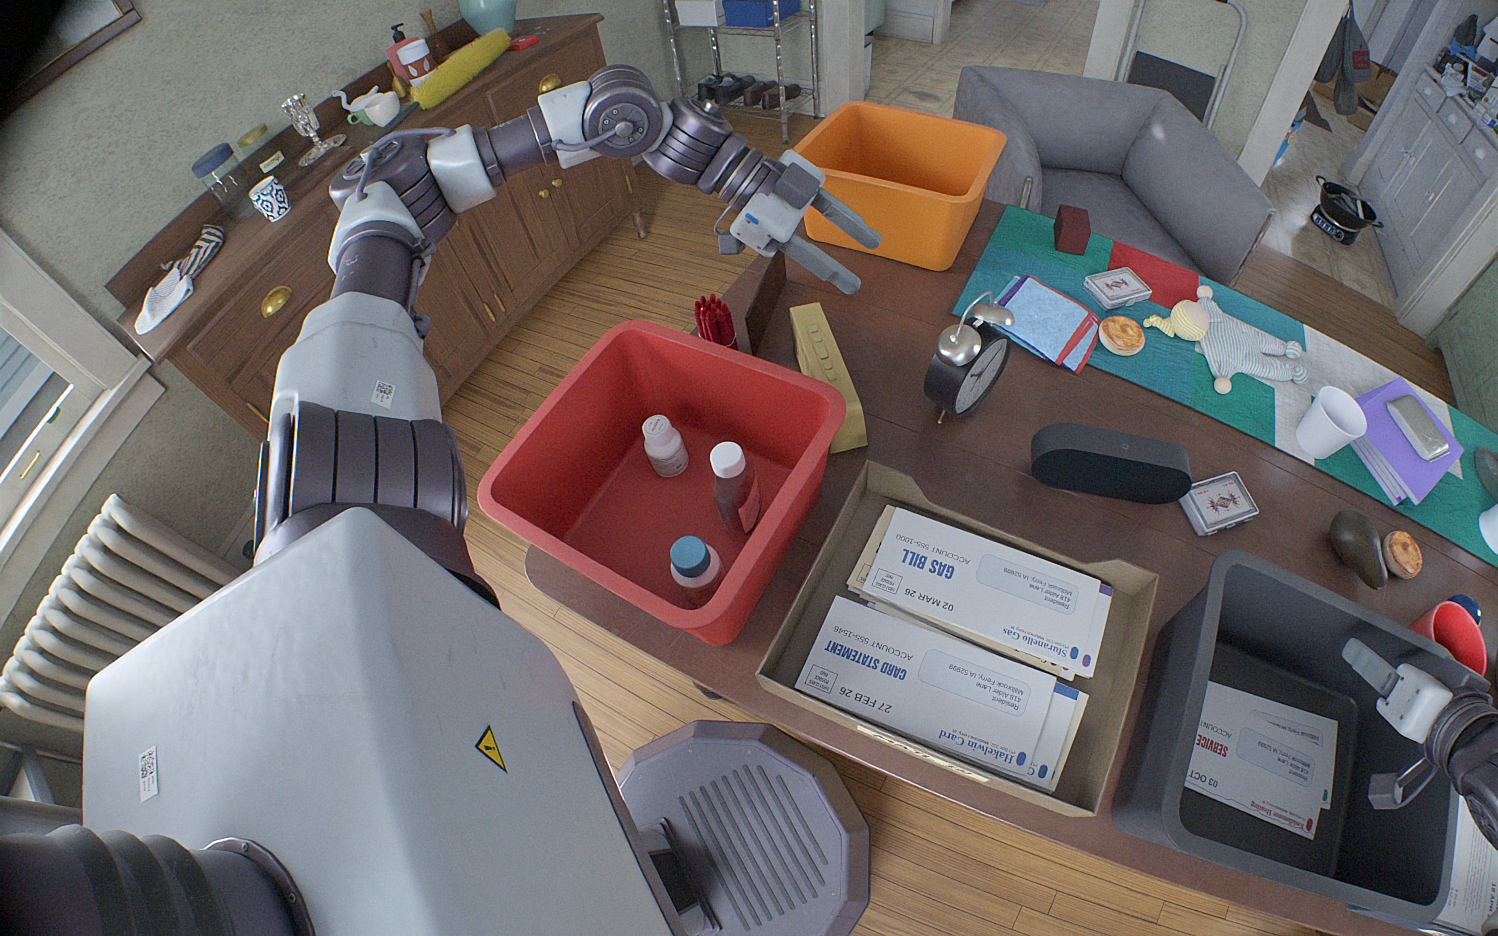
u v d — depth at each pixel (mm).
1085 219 864
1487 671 526
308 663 138
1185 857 480
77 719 825
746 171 511
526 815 177
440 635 183
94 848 63
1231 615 532
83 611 819
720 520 672
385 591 158
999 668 570
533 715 232
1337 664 501
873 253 888
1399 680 342
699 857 940
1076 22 3666
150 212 838
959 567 622
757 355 796
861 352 792
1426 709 307
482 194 439
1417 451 650
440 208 428
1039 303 796
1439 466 641
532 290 1731
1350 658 427
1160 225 1420
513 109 1311
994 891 1100
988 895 1097
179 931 68
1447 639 507
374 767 125
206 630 142
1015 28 3470
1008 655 588
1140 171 1414
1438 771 371
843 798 1024
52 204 613
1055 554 618
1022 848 1140
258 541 206
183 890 77
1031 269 873
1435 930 359
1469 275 1560
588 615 627
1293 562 624
